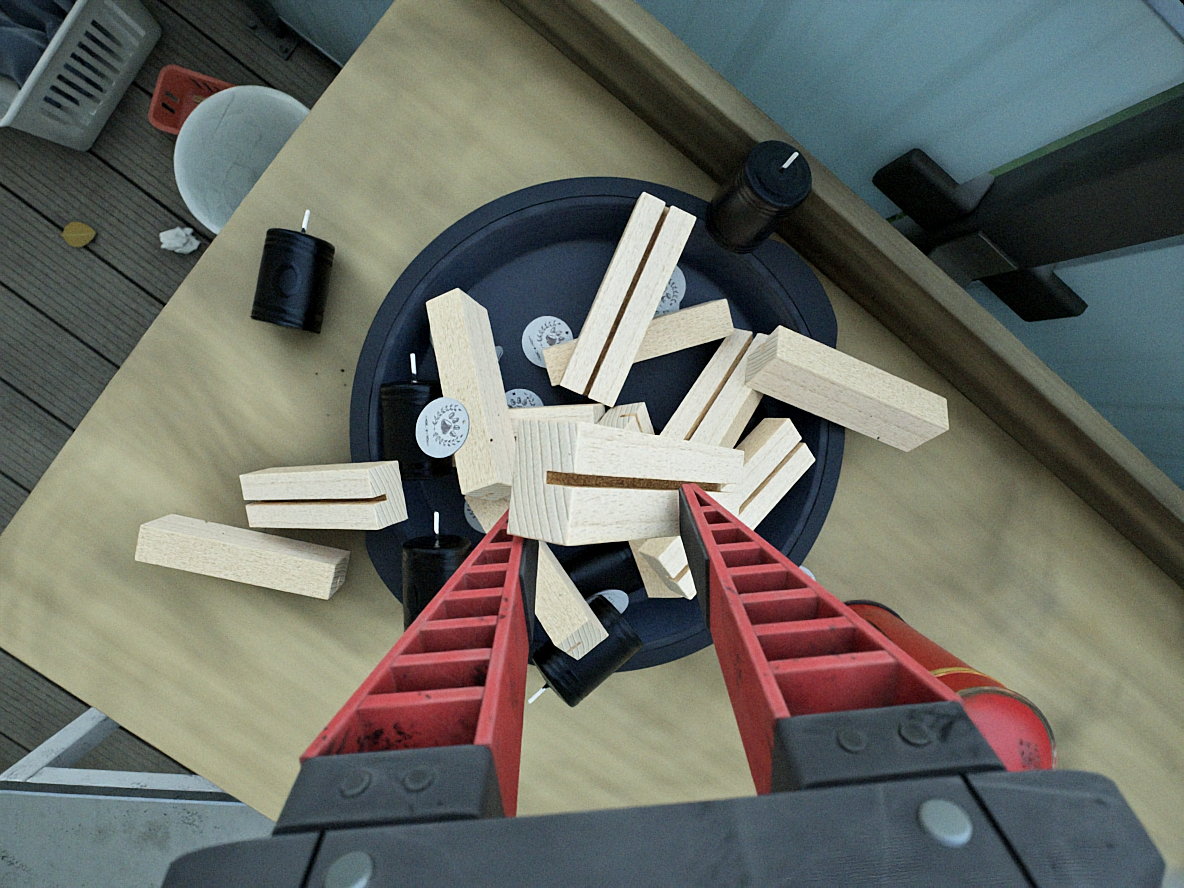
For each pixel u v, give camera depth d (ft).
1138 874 0.233
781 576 0.473
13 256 3.699
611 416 1.077
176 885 0.254
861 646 0.401
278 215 1.179
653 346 1.152
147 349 1.180
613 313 1.070
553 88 1.202
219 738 1.259
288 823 0.298
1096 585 1.402
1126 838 0.240
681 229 1.055
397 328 1.094
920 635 1.197
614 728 1.331
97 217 3.723
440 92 1.185
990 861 0.232
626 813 0.263
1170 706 1.450
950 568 1.366
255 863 0.255
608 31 1.023
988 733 0.931
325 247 1.114
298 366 1.207
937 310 1.099
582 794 1.338
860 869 0.234
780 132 1.020
